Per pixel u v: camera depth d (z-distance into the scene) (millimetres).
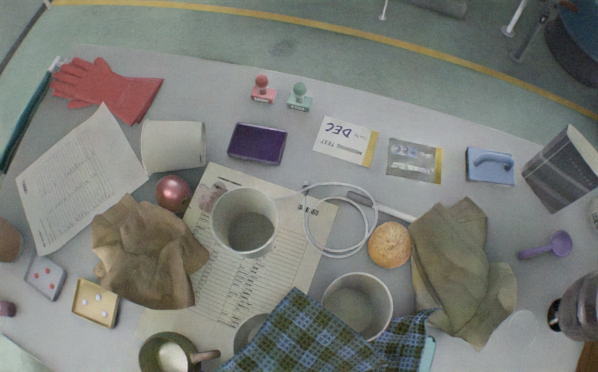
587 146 496
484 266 580
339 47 1887
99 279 581
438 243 606
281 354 458
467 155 662
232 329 564
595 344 519
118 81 725
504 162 617
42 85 761
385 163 673
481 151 662
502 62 1889
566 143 512
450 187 656
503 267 594
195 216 634
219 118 707
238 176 662
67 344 539
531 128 1725
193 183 657
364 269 603
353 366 472
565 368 514
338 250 610
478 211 632
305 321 475
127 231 566
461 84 1814
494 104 1774
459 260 594
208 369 538
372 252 593
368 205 633
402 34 1935
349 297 577
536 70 1883
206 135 693
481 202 645
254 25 1948
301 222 632
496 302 572
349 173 665
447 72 1841
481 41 1944
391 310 482
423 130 700
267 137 678
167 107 718
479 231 610
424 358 495
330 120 704
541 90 1825
